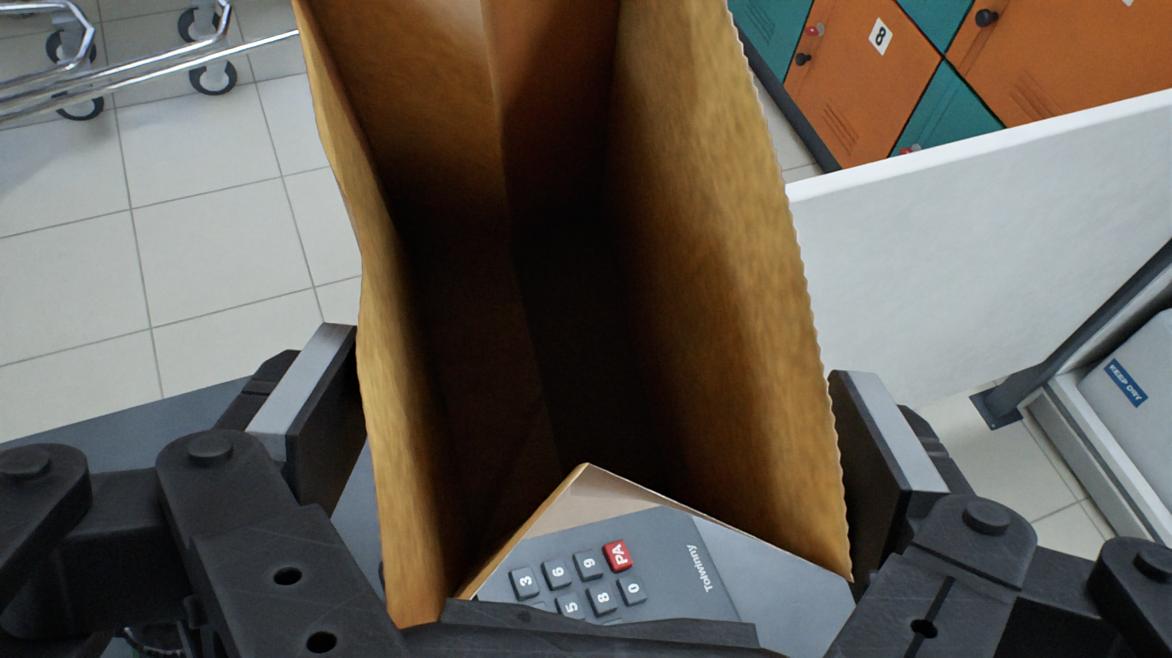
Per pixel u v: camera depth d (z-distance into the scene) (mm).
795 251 134
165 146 1838
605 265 380
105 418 590
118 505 99
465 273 376
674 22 167
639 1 188
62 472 95
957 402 1699
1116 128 866
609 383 372
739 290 172
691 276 214
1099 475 1579
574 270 379
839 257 863
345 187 159
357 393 139
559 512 343
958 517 104
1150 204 1083
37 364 1536
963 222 909
